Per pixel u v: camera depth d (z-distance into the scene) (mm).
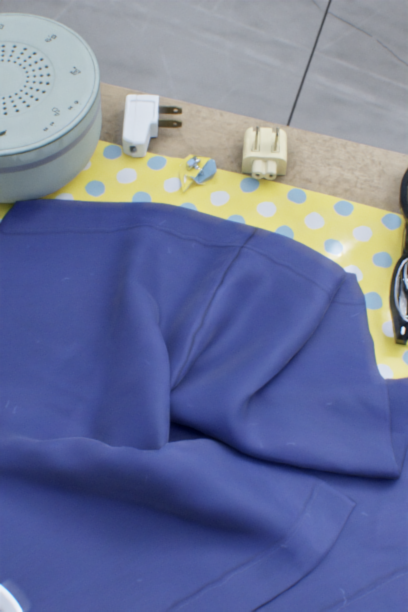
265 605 505
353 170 661
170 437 552
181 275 608
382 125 1753
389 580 513
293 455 537
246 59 1830
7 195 609
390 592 510
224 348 582
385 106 1777
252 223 634
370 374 567
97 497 525
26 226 623
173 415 545
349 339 588
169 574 511
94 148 632
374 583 512
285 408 552
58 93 600
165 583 509
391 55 1846
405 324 582
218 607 501
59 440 523
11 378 569
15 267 609
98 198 642
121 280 592
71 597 504
